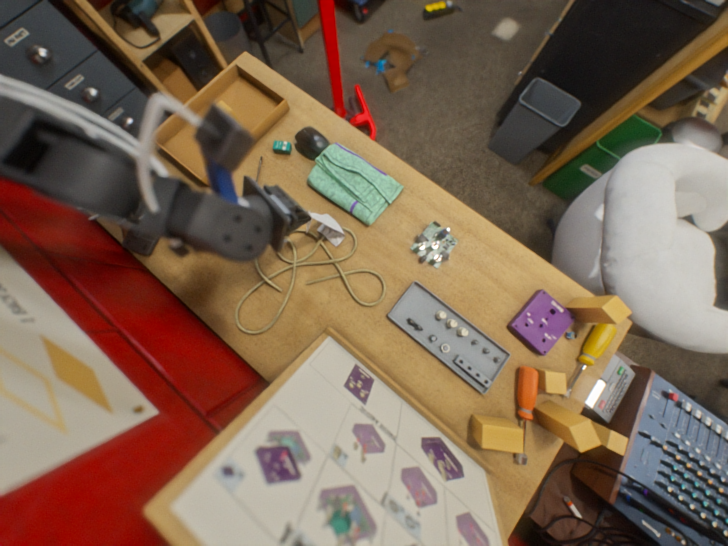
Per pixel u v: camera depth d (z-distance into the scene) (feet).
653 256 2.227
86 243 1.418
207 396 1.072
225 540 0.576
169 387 0.972
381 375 1.418
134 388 0.858
